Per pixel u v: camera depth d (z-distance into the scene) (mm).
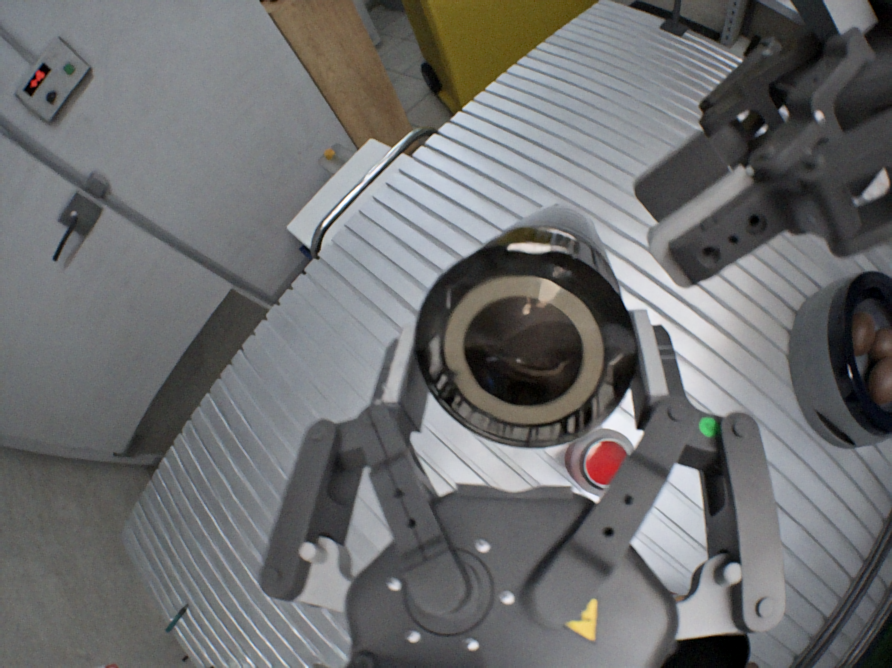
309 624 510
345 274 673
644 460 86
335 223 1062
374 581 86
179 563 595
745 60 109
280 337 686
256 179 1325
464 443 541
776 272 493
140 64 719
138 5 575
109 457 1434
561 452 506
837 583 319
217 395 674
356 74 1342
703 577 71
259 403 658
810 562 352
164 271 1175
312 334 655
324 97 1326
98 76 634
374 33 2177
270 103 1157
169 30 713
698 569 76
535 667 64
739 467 79
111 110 740
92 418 1194
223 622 547
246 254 1512
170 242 1175
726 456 82
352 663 74
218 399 671
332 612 509
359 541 534
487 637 71
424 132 789
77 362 1032
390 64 2189
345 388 610
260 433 627
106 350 1125
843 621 269
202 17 760
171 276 1210
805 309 435
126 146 854
